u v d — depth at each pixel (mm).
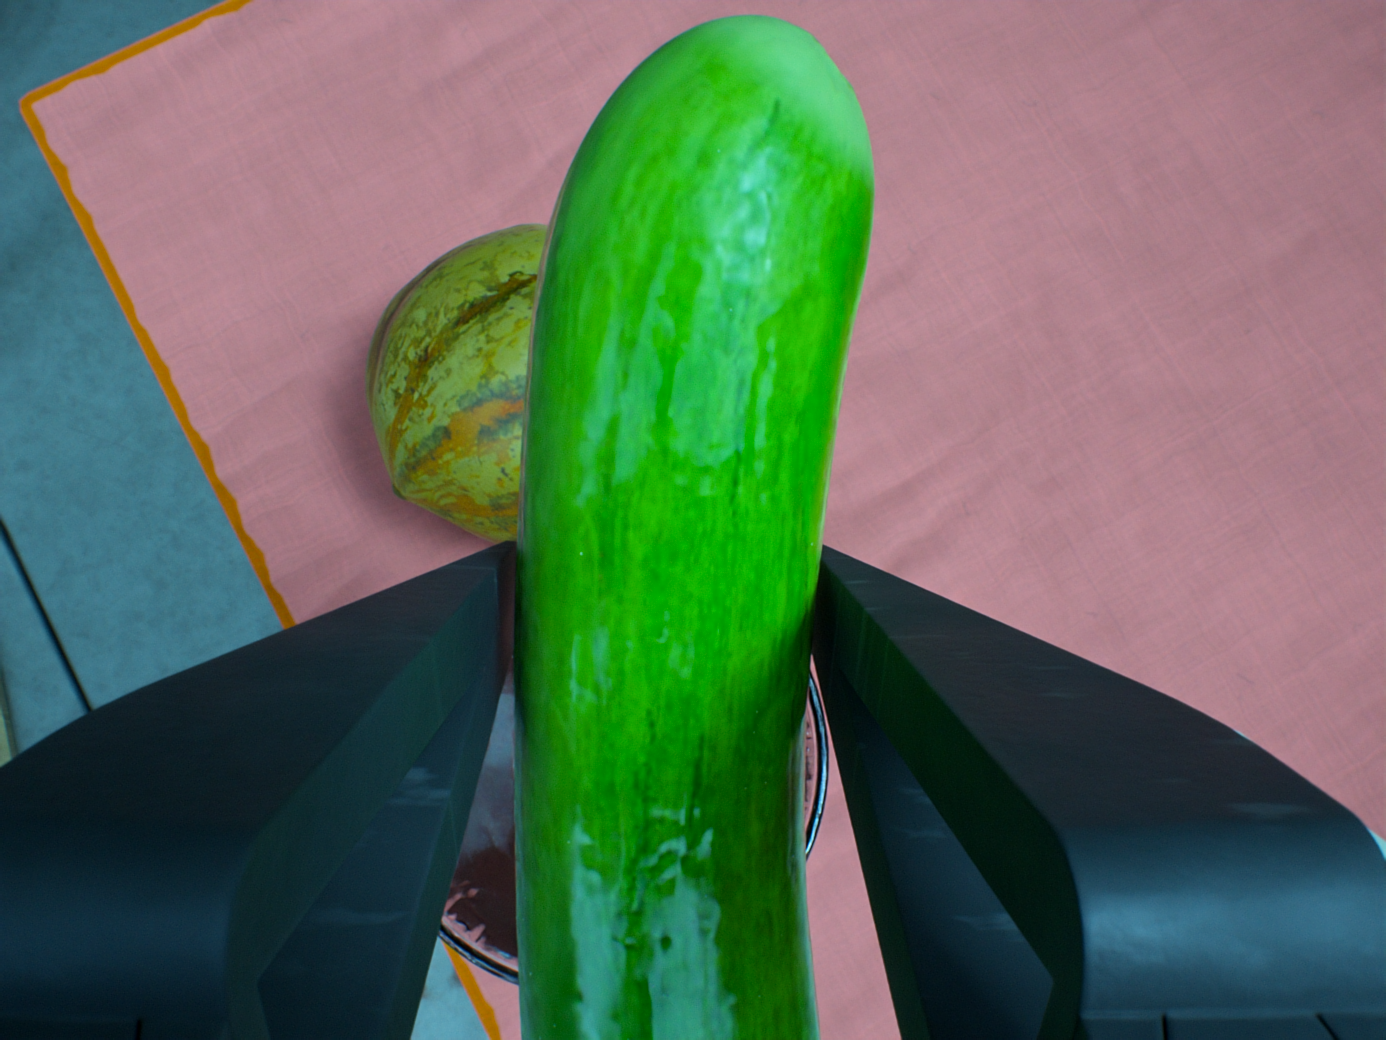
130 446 400
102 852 71
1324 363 432
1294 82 451
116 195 413
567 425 117
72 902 69
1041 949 78
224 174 417
